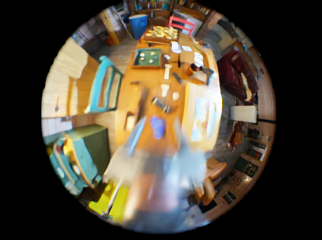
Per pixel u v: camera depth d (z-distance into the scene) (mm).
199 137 440
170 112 454
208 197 390
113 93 1103
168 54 427
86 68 489
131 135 141
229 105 1337
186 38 424
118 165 64
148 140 453
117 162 68
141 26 623
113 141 1151
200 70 435
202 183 787
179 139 139
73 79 315
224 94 1300
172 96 449
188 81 452
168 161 58
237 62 553
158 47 416
